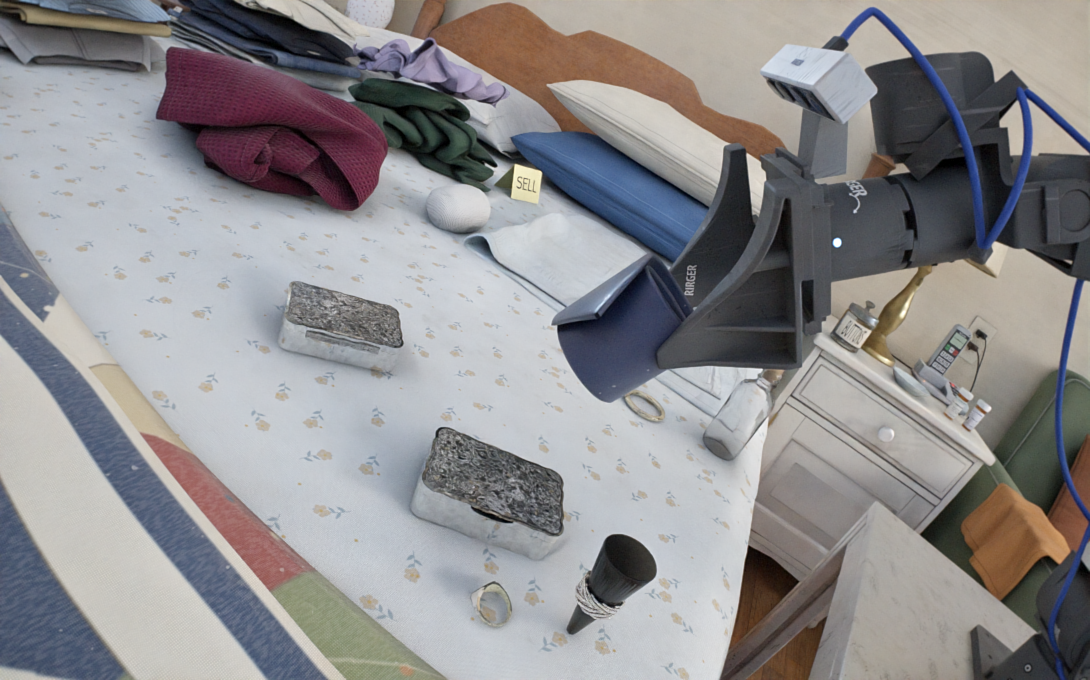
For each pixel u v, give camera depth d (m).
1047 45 1.106
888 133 0.293
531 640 0.267
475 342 0.498
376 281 0.510
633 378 0.345
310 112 0.542
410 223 0.659
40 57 0.572
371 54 0.871
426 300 0.524
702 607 0.341
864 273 0.311
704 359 0.326
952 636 0.461
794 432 1.225
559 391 0.490
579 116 1.082
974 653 0.446
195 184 0.500
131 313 0.319
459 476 0.312
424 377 0.420
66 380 0.230
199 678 0.163
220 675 0.168
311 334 0.365
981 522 1.006
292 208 0.555
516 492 0.322
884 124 0.294
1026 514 0.912
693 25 1.464
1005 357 1.325
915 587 0.512
